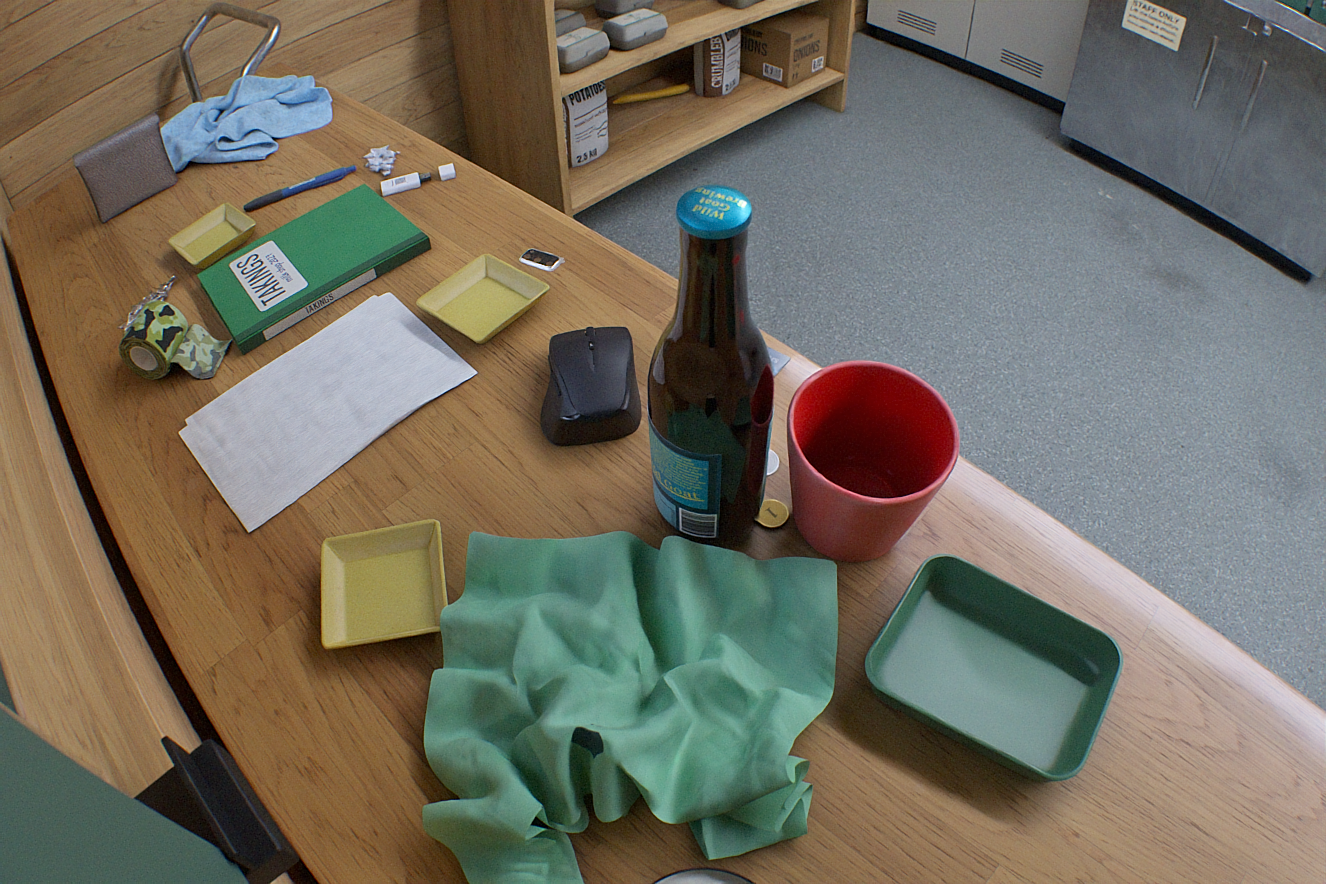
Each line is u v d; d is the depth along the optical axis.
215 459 0.599
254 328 0.684
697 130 2.340
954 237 2.261
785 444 0.612
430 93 2.025
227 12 1.309
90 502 0.622
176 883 0.175
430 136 2.109
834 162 2.517
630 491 0.585
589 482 0.590
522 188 2.133
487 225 0.799
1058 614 0.485
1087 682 0.474
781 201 2.362
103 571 0.509
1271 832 0.392
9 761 0.129
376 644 0.502
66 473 0.580
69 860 0.125
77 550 0.463
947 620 0.510
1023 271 2.166
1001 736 0.455
